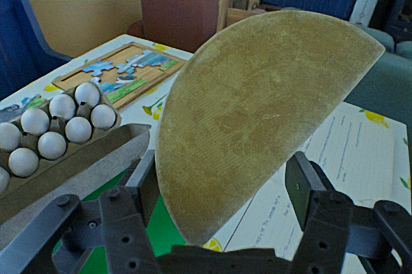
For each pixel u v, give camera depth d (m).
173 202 0.113
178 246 0.073
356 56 0.113
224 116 0.114
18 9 0.798
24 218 0.259
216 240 0.326
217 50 0.118
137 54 0.682
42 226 0.077
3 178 0.320
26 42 0.895
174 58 0.662
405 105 0.805
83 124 0.385
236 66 0.117
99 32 1.220
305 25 0.117
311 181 0.100
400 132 0.497
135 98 0.539
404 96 0.790
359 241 0.084
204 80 0.117
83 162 0.390
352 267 0.293
